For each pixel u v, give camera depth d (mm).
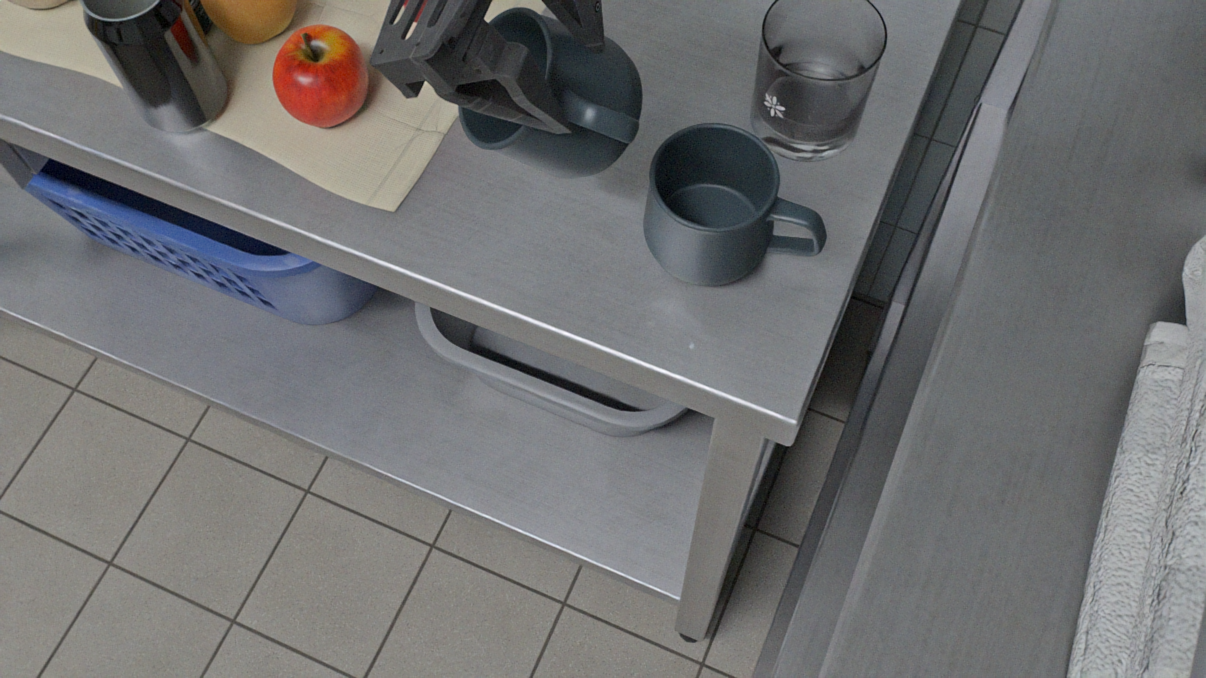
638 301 762
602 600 1557
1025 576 515
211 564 1592
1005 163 613
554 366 1488
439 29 508
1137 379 536
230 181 813
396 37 526
